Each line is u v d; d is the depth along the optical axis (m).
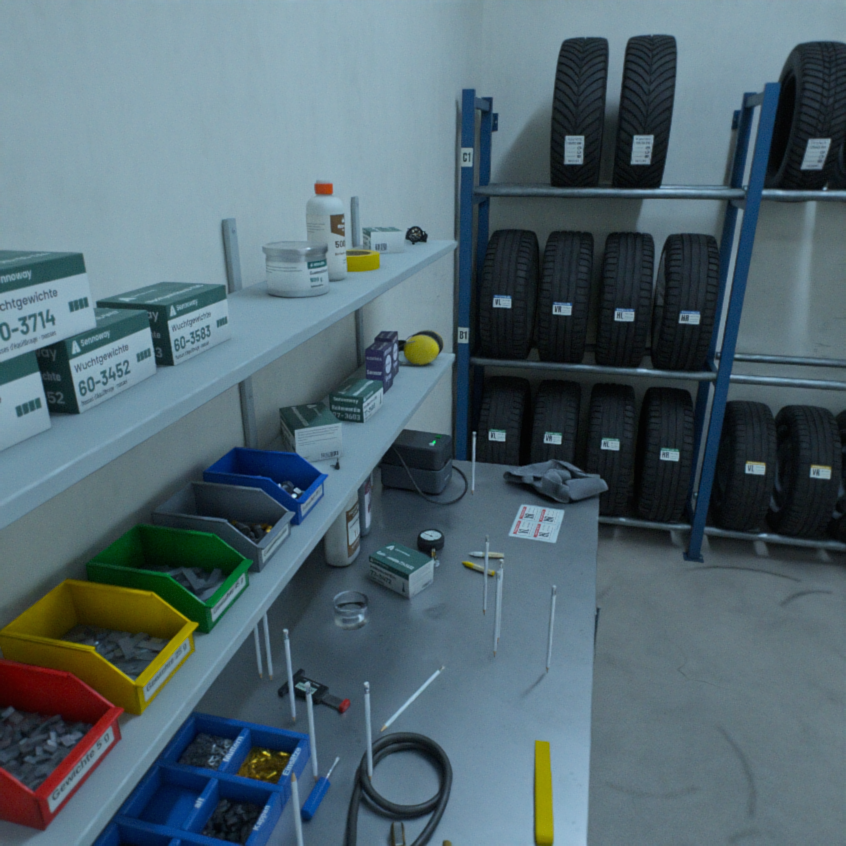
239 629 0.845
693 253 2.816
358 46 1.701
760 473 2.966
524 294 2.940
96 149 0.866
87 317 0.640
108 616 0.821
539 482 1.974
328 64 1.535
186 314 0.791
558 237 3.012
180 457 1.108
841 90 2.427
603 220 3.361
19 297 0.560
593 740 2.245
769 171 2.883
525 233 3.061
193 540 0.923
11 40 0.731
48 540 0.846
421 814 0.989
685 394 3.183
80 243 0.854
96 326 0.659
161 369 0.767
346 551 1.561
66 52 0.805
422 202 2.427
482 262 3.421
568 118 2.635
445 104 2.626
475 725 1.143
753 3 2.909
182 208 1.053
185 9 1.016
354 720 1.153
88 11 0.832
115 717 0.659
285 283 1.132
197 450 1.155
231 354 0.823
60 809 0.611
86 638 0.800
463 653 1.307
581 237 2.995
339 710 1.168
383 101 1.921
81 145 0.841
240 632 0.842
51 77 0.787
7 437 0.560
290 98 1.370
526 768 1.063
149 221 0.980
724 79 3.032
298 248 1.111
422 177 2.397
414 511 1.823
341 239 1.270
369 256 1.392
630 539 3.411
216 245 1.155
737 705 2.387
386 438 1.409
